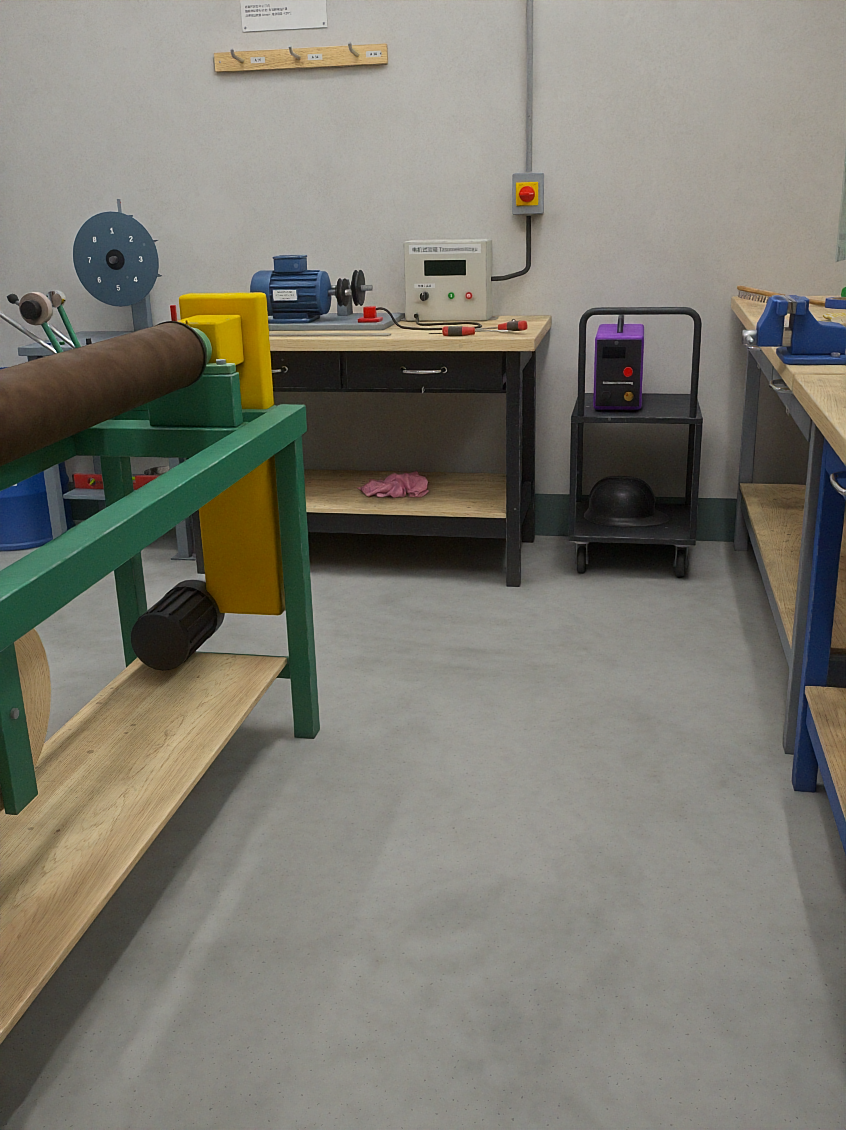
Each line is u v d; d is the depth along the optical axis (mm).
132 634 2356
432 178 3678
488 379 3290
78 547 1425
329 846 2126
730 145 3470
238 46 3661
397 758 2451
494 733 2552
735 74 3403
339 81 3635
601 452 3868
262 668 2441
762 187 3491
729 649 2978
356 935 1868
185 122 3776
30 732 1647
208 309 2277
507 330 3236
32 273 4062
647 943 1829
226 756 2480
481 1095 1530
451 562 3741
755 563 3649
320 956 1819
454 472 3996
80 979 1780
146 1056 1616
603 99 3498
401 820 2208
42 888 1677
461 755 2456
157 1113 1515
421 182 3689
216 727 2174
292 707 2532
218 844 2143
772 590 2748
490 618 3241
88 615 3351
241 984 1759
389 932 1873
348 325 3465
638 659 2931
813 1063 1570
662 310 3222
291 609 2449
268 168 3772
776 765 2378
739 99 3423
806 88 3377
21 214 3997
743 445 3655
